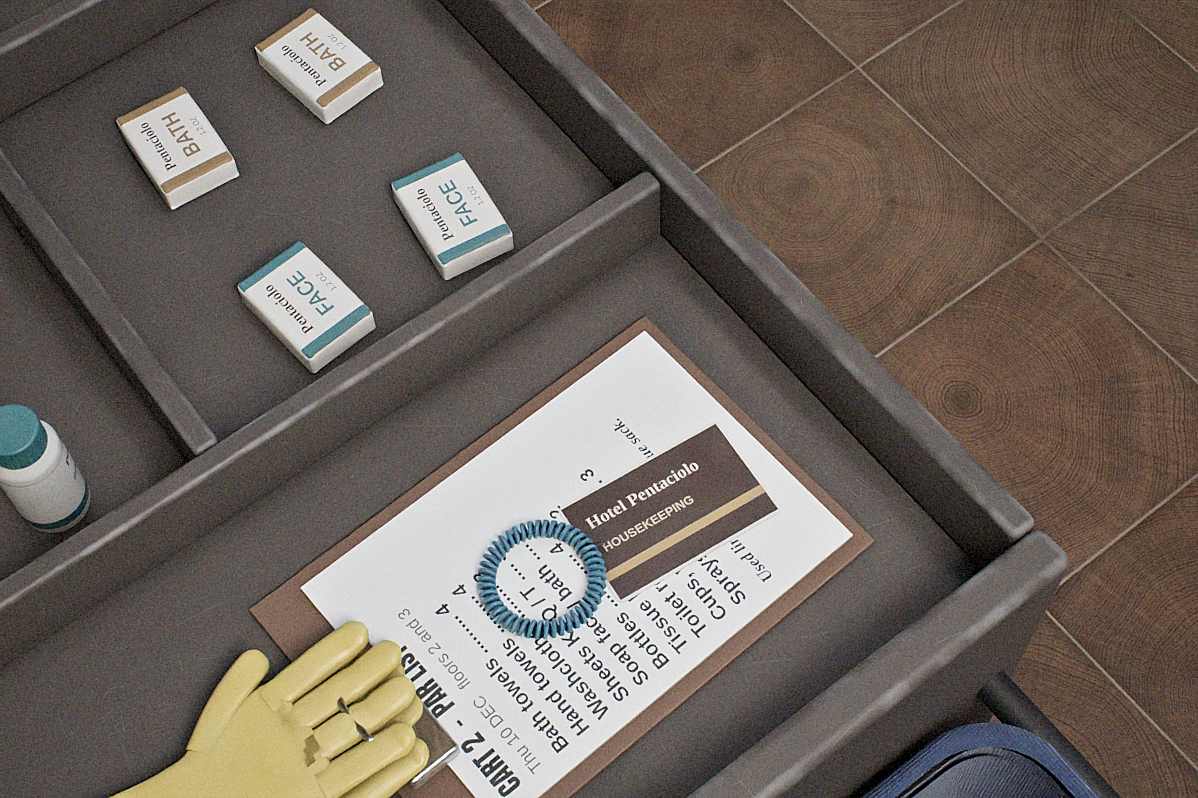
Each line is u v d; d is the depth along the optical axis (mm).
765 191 2098
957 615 725
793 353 825
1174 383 1962
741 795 690
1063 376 1969
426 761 736
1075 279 2031
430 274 871
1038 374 1971
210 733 738
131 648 778
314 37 926
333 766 729
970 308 2014
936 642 720
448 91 926
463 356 837
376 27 948
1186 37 2202
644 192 838
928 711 770
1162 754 1757
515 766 743
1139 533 1874
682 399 828
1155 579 1849
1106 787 789
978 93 2164
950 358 1982
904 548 795
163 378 792
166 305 864
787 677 766
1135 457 1918
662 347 845
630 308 859
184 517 781
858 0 2240
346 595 782
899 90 2169
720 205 827
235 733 739
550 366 844
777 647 773
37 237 831
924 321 2009
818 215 2080
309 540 802
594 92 861
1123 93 2161
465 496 805
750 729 755
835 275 2039
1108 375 1969
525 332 854
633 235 859
